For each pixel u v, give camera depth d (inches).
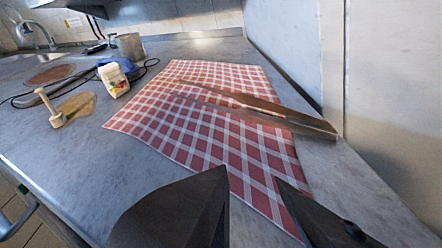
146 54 21.48
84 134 7.74
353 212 3.63
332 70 6.51
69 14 40.46
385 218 3.46
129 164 5.75
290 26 8.58
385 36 5.48
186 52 19.18
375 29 5.53
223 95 9.01
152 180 5.07
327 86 6.81
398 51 5.48
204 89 9.99
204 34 25.72
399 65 5.60
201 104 7.80
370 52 5.80
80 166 6.01
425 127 5.92
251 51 15.65
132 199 4.63
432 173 6.35
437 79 5.33
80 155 6.52
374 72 5.96
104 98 11.06
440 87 5.37
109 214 4.36
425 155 6.23
